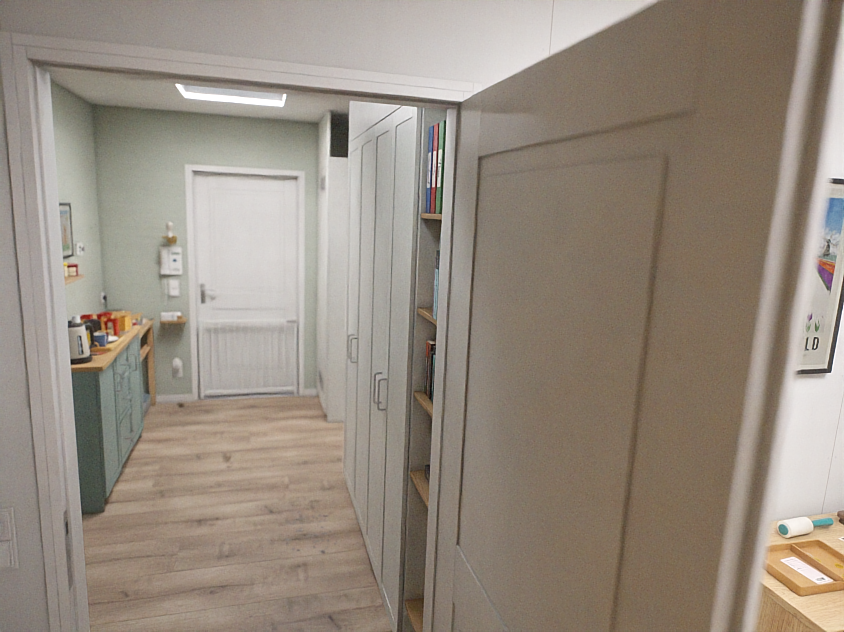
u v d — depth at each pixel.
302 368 5.576
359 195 3.115
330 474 4.005
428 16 1.343
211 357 5.363
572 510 0.900
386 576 2.552
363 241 3.037
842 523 1.941
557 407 0.943
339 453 4.353
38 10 1.138
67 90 4.093
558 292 0.936
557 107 0.929
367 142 2.877
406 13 1.328
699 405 0.634
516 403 1.094
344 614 2.632
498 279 1.171
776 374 0.569
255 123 5.056
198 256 5.227
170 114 4.862
